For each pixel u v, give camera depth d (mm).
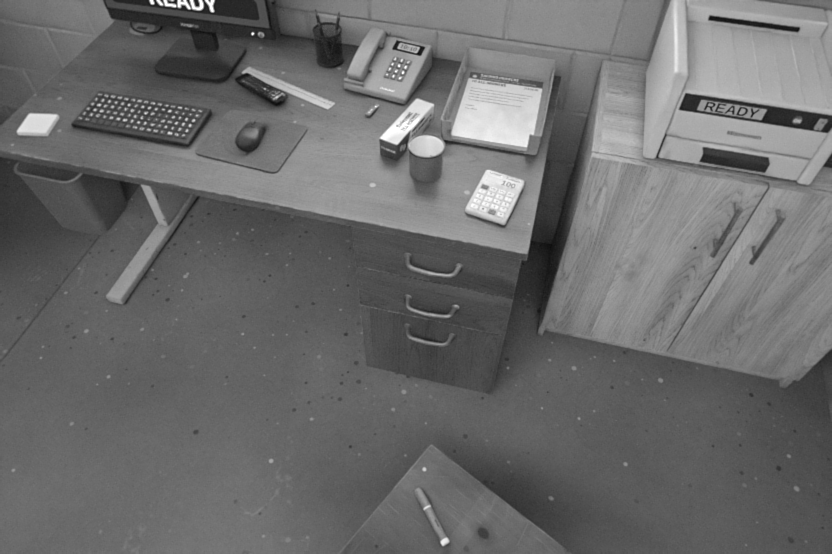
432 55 1849
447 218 1413
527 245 1364
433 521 1246
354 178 1493
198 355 2020
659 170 1432
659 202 1503
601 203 1551
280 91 1681
